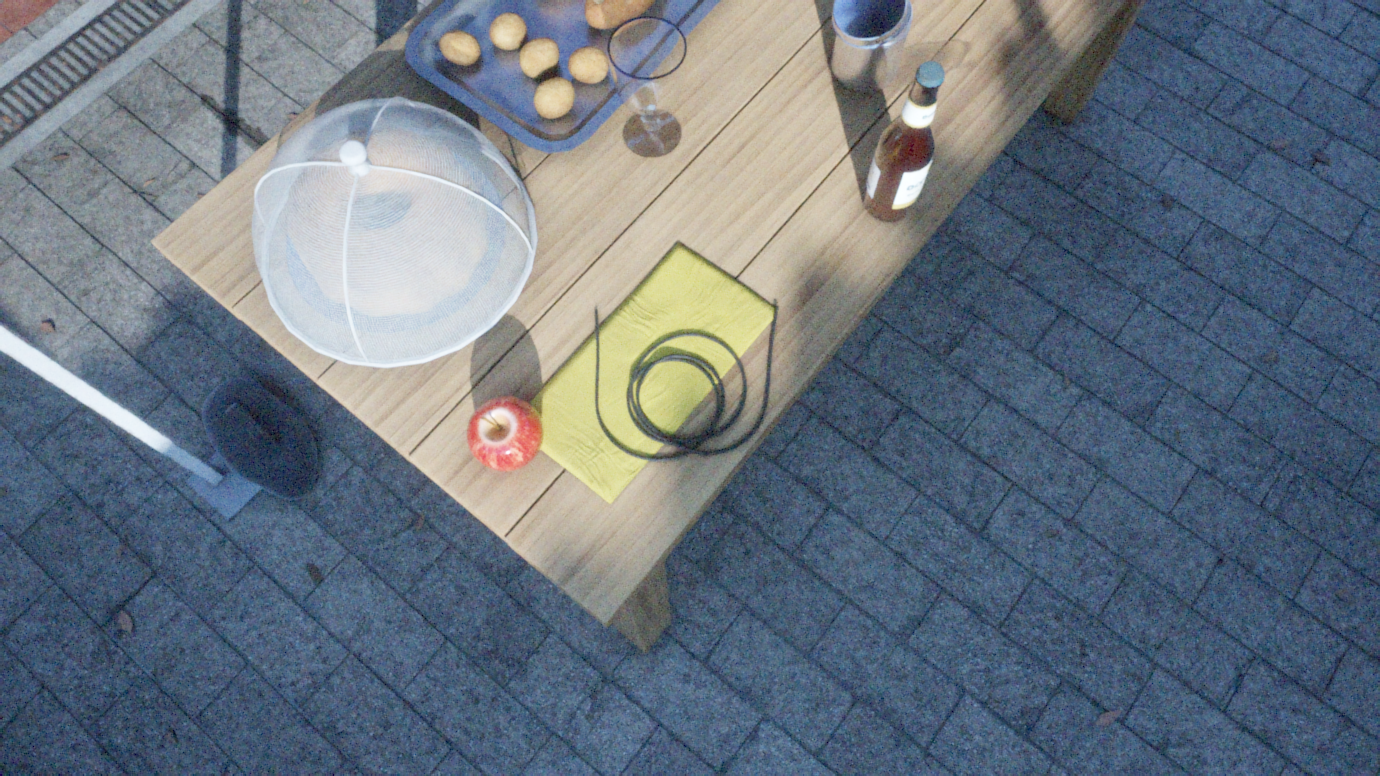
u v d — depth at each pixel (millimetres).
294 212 1003
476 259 1105
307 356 1095
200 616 1728
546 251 1146
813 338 1105
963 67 1250
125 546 1772
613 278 1134
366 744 1646
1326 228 2031
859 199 1175
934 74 957
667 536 1019
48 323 1935
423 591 1743
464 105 1226
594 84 1237
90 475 1823
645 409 1070
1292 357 1920
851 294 1126
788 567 1761
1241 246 2014
